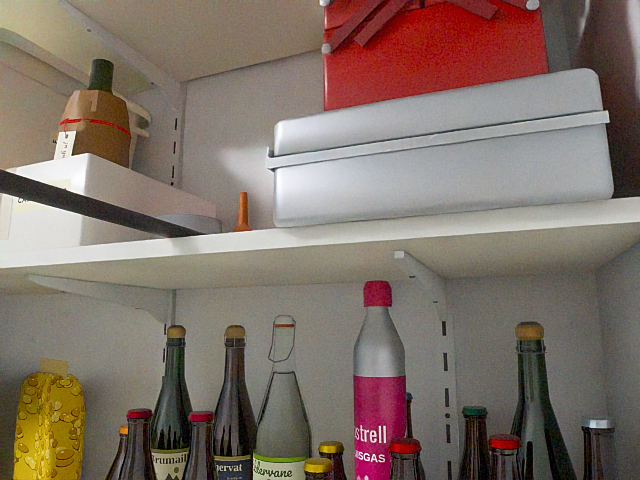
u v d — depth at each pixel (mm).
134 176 624
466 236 375
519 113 354
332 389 751
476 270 606
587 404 617
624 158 440
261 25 781
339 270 596
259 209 857
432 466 677
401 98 393
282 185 420
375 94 414
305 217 407
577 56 630
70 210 361
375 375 526
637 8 354
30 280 626
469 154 363
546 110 347
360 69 424
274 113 879
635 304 440
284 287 812
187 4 725
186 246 464
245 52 859
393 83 409
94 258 507
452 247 427
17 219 585
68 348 975
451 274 650
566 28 694
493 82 367
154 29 786
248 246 438
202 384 841
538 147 345
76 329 975
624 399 506
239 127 904
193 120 949
